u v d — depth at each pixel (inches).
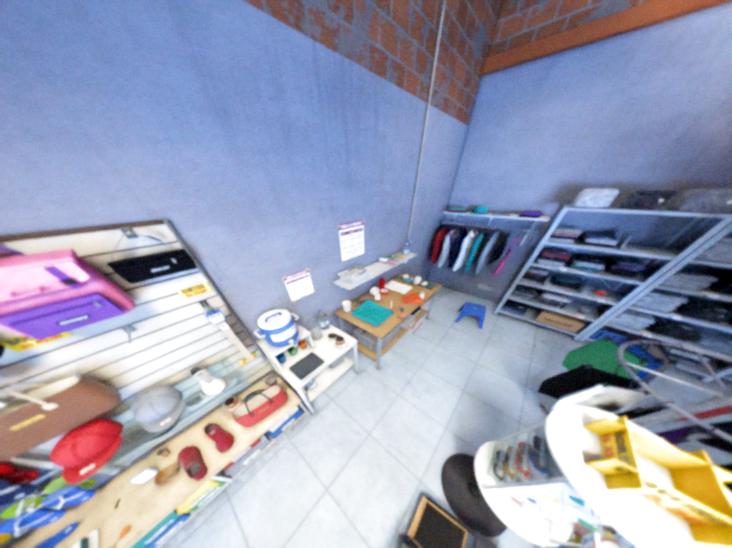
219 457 45.84
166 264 30.67
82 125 22.55
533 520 31.31
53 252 22.66
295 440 60.55
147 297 33.07
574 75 66.76
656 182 67.85
